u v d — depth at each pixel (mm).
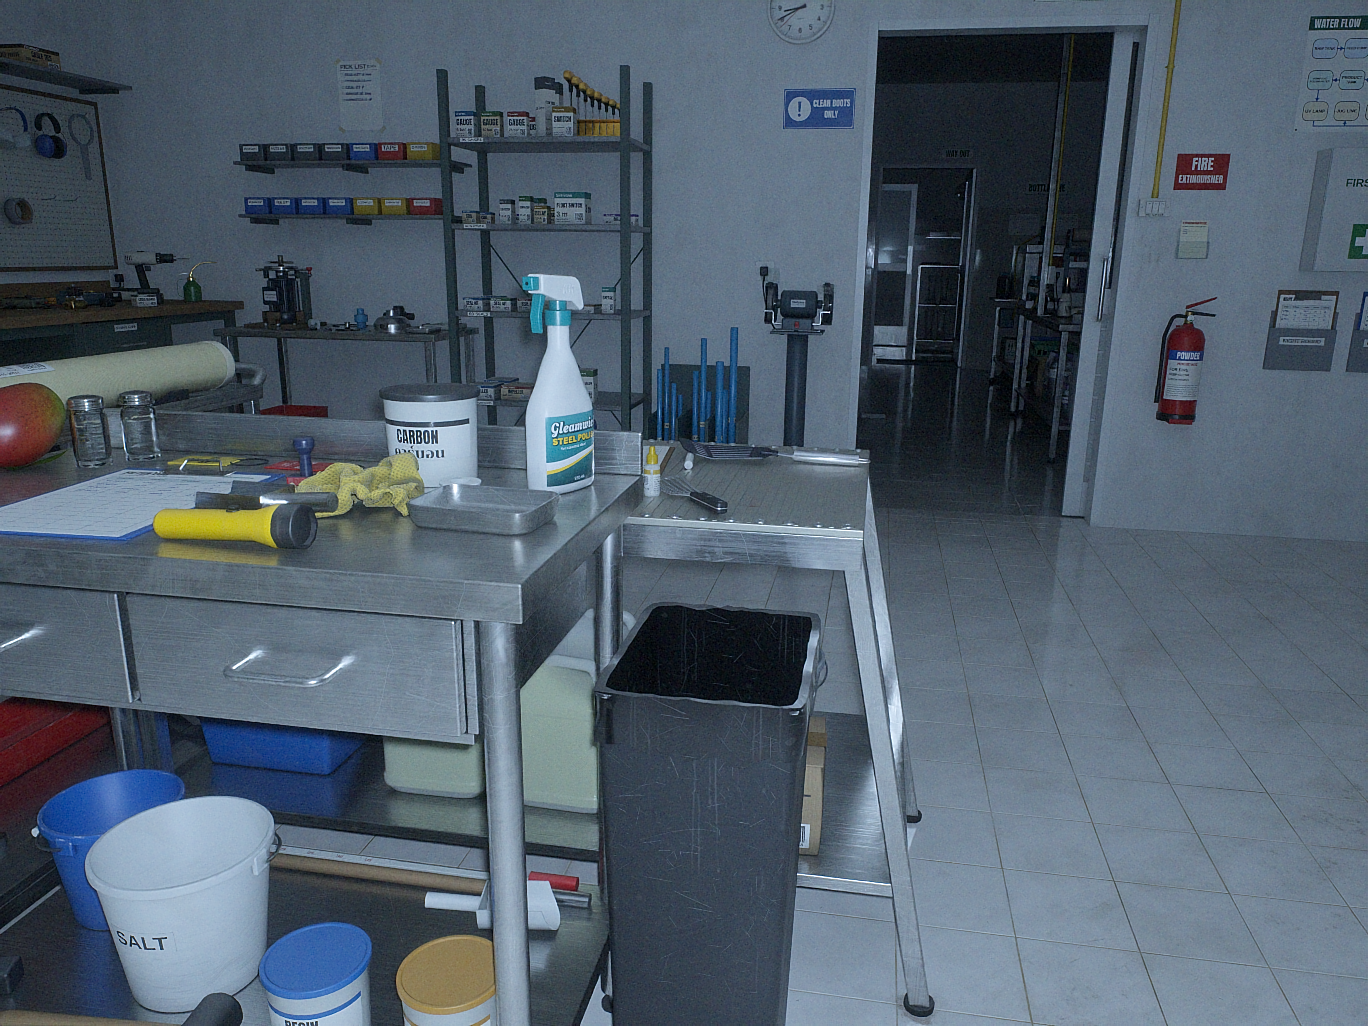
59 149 4455
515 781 1006
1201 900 1848
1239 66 3900
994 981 1634
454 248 4225
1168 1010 1574
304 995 1143
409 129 4550
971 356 10687
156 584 988
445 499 1176
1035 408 6449
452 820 1674
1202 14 3878
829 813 1712
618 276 4548
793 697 1389
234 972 1293
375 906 1486
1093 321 4360
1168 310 4169
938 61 8948
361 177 4647
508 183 4531
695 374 4443
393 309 4641
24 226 4380
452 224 4180
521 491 1165
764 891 1149
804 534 1395
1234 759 2376
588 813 1702
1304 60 3854
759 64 4214
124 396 1393
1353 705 2675
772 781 1108
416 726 982
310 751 1794
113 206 4909
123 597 1019
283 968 1183
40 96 4419
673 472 1728
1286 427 4200
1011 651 3016
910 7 4057
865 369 10562
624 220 4046
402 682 972
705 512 1460
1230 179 4005
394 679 973
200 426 1474
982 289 10496
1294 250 4027
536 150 4360
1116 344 4234
